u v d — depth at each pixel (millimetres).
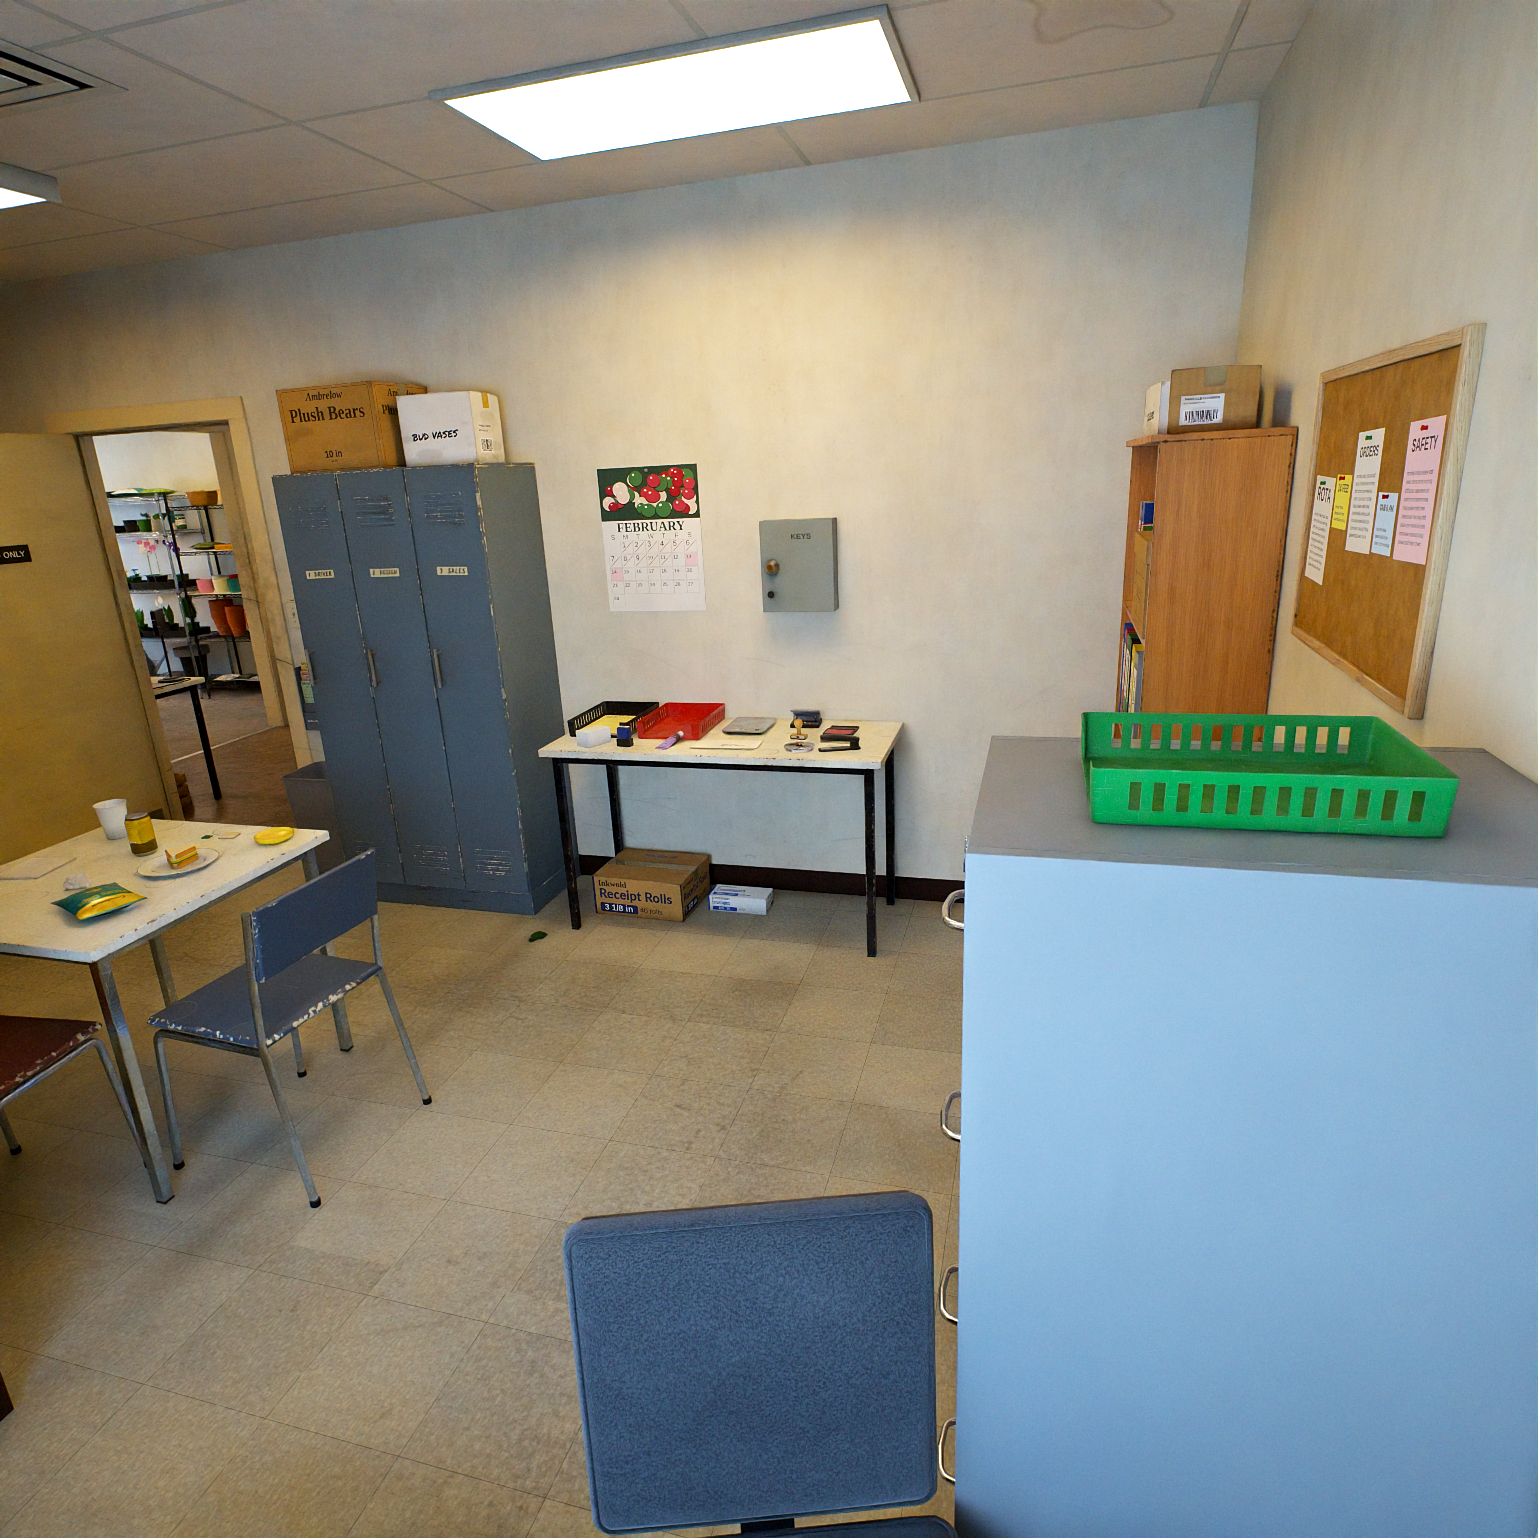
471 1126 2705
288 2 2020
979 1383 1201
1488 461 1273
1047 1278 1125
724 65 2403
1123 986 991
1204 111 2924
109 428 4397
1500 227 1266
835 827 3983
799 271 3383
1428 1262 987
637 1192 2420
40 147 2747
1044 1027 1030
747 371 3535
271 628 4476
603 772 4219
